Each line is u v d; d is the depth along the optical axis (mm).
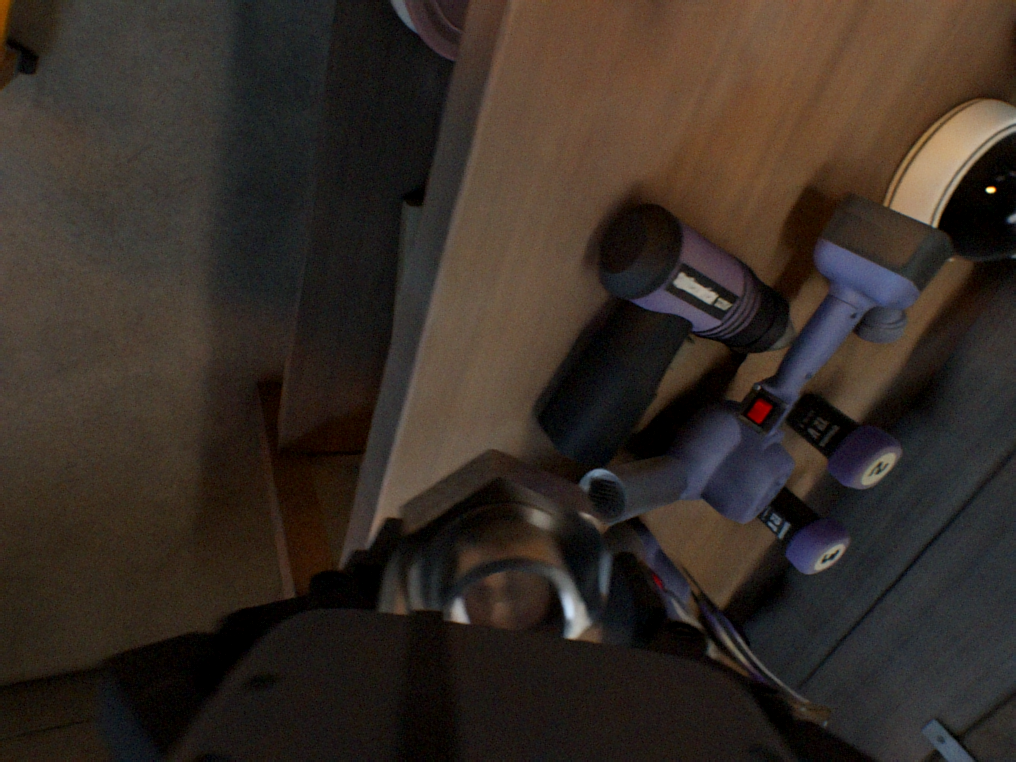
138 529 1402
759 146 374
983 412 630
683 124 341
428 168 944
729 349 481
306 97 1036
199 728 85
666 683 111
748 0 314
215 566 1566
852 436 518
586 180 336
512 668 106
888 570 709
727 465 443
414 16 693
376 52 822
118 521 1367
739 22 319
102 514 1340
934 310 581
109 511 1343
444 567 175
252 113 1017
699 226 391
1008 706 607
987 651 623
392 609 185
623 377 371
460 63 312
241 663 102
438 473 423
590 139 322
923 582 677
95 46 885
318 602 137
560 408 399
